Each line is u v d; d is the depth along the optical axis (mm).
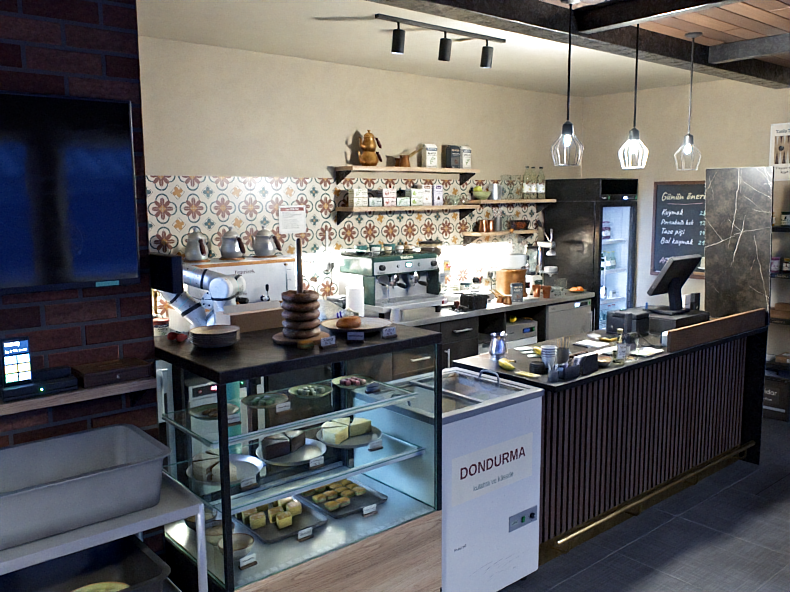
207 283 3663
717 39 4364
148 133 4255
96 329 2261
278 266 4521
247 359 2217
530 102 6460
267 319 2725
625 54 4177
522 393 3082
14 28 2031
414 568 2661
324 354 2298
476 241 6176
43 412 2182
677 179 6298
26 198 2025
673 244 6370
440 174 5827
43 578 2106
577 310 6164
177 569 2453
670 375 3991
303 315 2427
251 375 2132
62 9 2106
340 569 2429
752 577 3271
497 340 3615
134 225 2231
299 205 4977
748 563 3395
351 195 5084
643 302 6663
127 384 2136
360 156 5108
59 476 2102
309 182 5016
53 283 2094
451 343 5201
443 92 5760
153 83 4245
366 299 4979
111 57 2208
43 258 2070
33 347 2146
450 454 2800
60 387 2029
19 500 1734
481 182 6144
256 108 4698
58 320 2185
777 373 5575
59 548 1719
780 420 5523
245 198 4707
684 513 3933
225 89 4545
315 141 5019
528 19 3429
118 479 1889
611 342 4038
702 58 4526
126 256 2224
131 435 2170
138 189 2302
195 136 4446
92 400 2274
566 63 5149
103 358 2282
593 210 6258
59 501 1798
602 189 6205
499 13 3297
